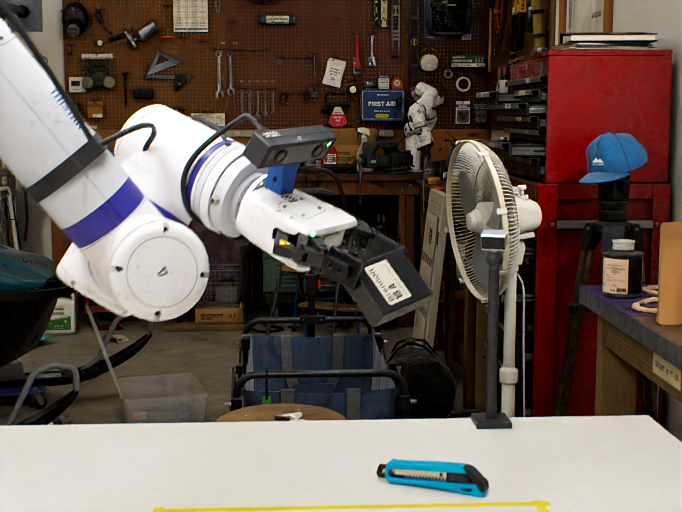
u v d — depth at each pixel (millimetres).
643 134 3662
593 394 3789
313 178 6545
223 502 1465
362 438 1754
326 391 3788
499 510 1435
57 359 5836
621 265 2399
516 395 3859
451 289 5366
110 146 7179
